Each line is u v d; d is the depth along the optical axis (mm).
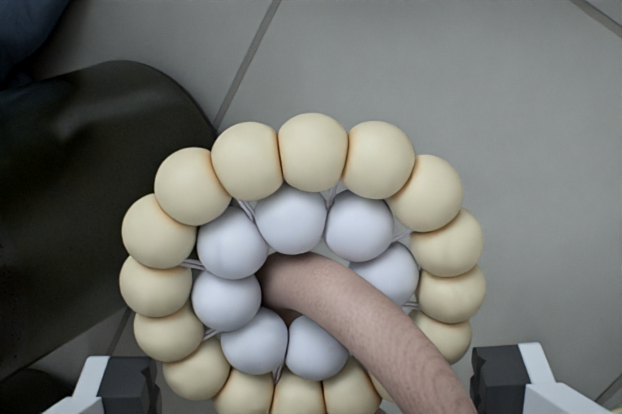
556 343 251
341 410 188
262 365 181
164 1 283
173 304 174
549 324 250
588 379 249
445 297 175
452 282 175
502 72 233
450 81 242
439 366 159
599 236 234
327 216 171
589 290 240
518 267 249
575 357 249
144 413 177
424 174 164
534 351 182
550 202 238
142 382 178
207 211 163
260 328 181
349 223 167
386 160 160
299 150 159
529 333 254
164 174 163
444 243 169
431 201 164
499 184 244
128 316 342
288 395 188
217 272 171
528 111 233
